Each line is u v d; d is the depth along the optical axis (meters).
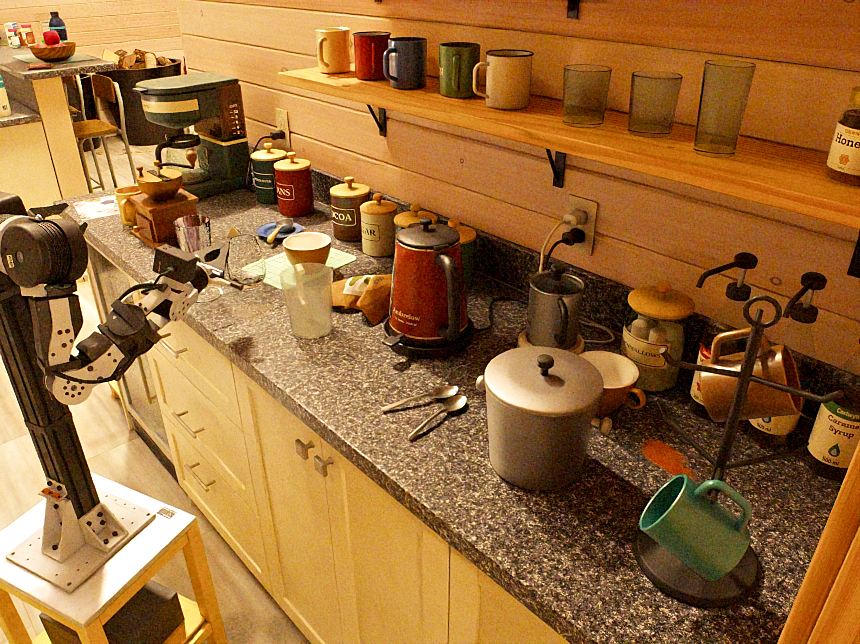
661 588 0.813
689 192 1.168
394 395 1.177
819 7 0.924
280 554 1.603
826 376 1.070
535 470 0.946
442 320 1.261
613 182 1.278
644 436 1.077
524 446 0.927
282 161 1.936
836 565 0.376
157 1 6.382
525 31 1.318
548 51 1.288
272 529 1.573
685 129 1.103
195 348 1.565
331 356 1.289
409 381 1.215
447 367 1.255
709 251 1.177
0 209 1.093
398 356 1.289
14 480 2.292
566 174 1.355
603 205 1.313
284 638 1.769
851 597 0.369
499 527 0.908
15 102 3.507
